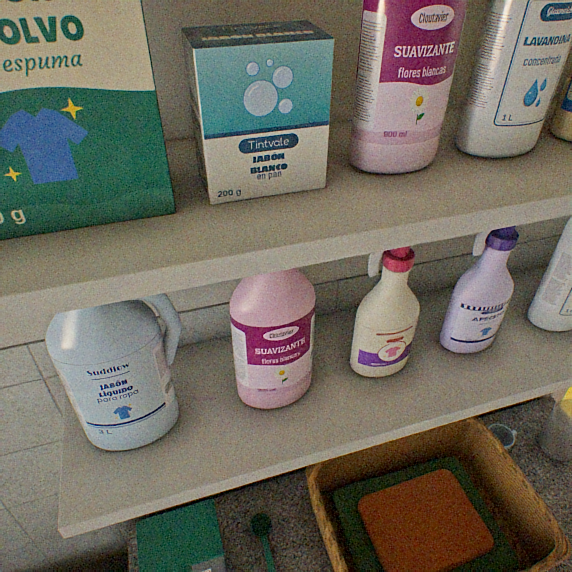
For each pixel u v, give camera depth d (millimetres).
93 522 536
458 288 666
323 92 393
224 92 368
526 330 764
